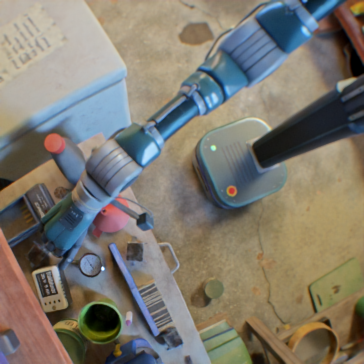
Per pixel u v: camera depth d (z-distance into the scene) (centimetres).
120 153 40.2
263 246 149.1
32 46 61.9
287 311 155.2
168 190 148.6
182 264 156.2
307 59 121.6
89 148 72.6
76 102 70.6
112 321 80.4
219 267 154.4
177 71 133.5
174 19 126.0
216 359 128.6
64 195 66.5
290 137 82.9
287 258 148.8
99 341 72.4
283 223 145.1
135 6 126.1
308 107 66.6
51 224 49.7
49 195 74.5
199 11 123.0
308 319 134.0
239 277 154.3
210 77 36.7
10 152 79.7
